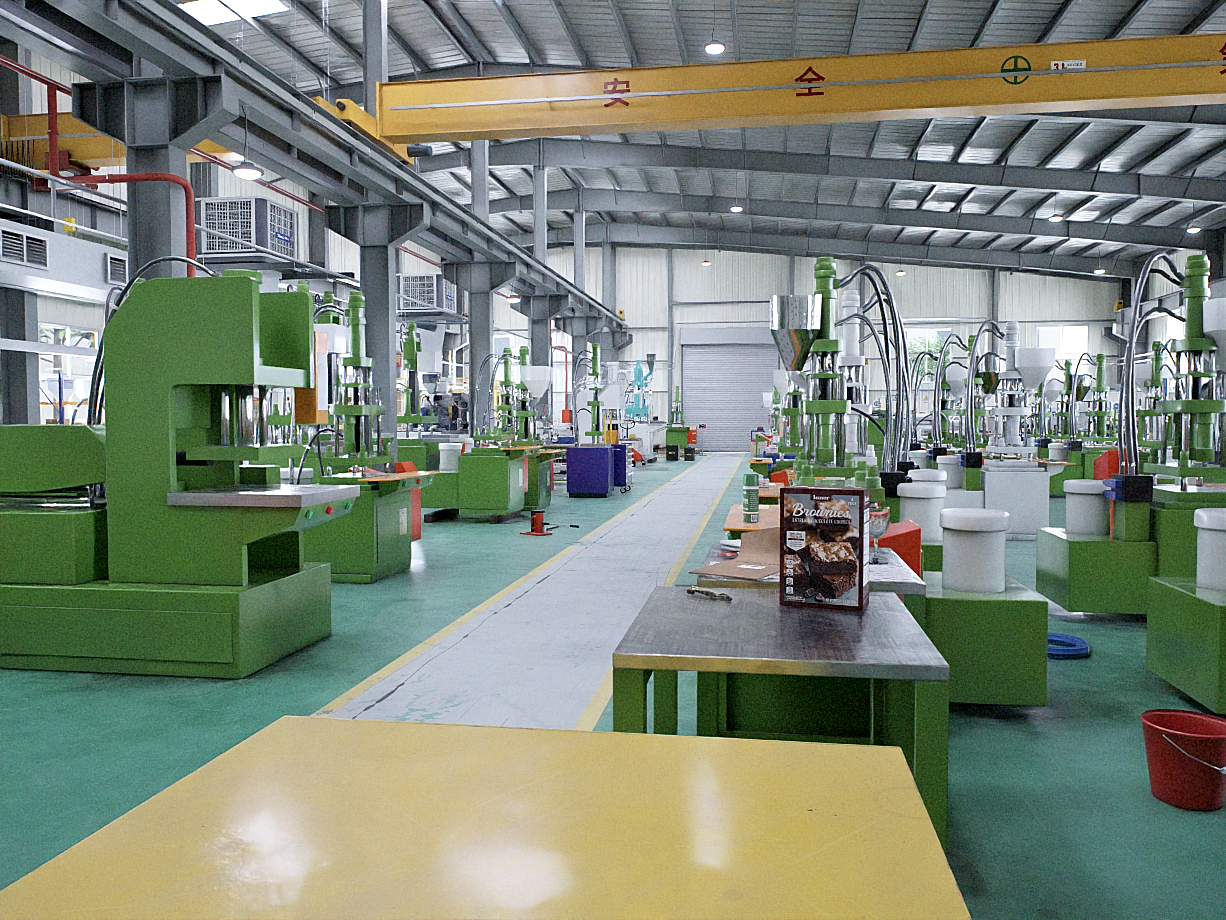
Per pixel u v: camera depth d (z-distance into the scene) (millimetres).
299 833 666
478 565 7915
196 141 8835
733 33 16005
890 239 32806
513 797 729
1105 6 14095
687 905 567
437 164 24169
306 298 5099
